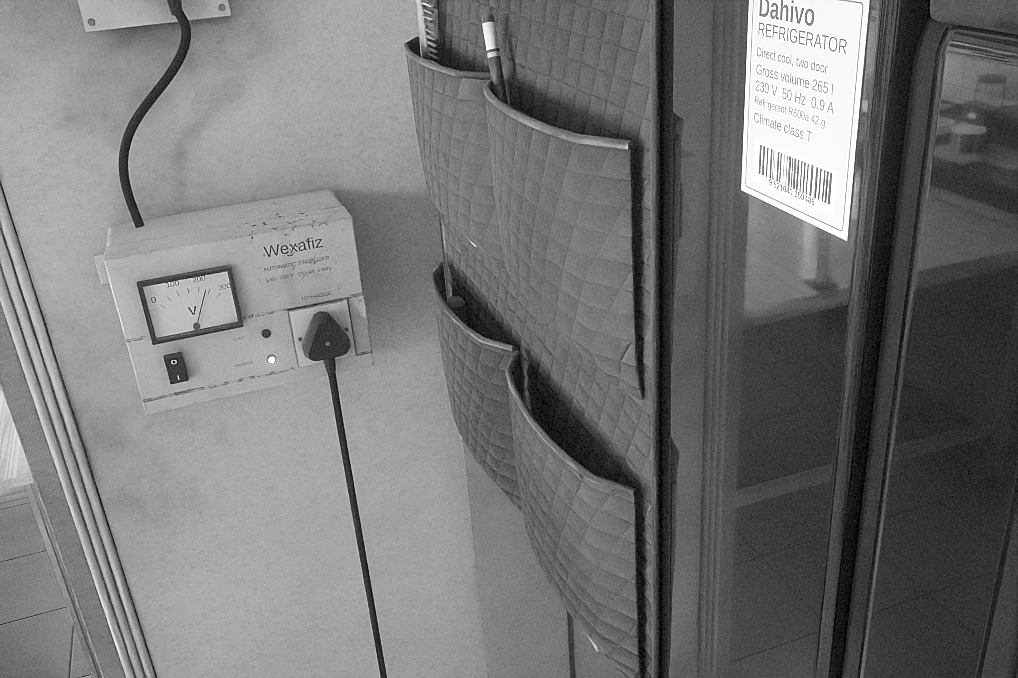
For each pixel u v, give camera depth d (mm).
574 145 434
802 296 336
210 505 1030
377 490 1094
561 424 612
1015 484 260
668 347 448
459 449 1110
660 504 497
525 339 648
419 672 1227
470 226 645
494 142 533
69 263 881
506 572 873
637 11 398
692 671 504
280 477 1045
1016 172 238
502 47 568
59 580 1951
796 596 384
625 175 423
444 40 682
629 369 470
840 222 307
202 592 1070
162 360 839
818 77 302
